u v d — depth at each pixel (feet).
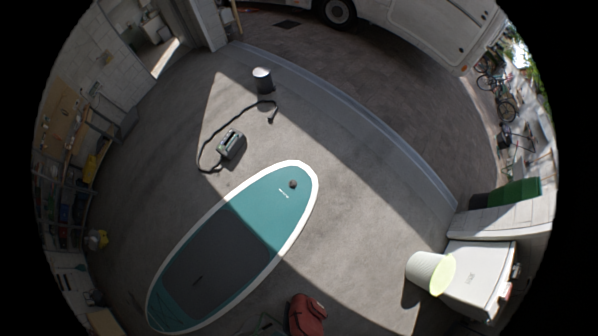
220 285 3.137
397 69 5.242
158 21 5.428
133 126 4.652
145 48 7.983
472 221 2.496
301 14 6.847
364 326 2.750
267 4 7.854
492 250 1.305
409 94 4.819
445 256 2.198
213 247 3.428
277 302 3.120
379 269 3.278
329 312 2.992
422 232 3.466
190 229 3.599
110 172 4.205
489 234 1.602
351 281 3.236
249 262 3.338
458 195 3.681
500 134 3.916
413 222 3.570
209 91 4.941
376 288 3.121
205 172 4.086
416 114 4.547
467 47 1.849
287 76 4.981
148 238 3.508
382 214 3.685
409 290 2.980
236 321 2.894
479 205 2.964
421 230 3.486
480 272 1.305
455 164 3.998
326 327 2.835
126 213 3.709
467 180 3.804
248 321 2.868
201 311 2.837
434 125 4.437
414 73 5.250
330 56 5.333
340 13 4.983
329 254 3.467
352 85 4.848
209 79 5.146
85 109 2.107
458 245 2.690
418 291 2.920
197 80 5.194
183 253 3.348
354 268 3.334
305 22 6.404
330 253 3.473
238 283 3.173
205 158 4.202
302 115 4.497
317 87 4.807
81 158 2.918
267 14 6.998
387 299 2.977
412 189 3.829
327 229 3.639
